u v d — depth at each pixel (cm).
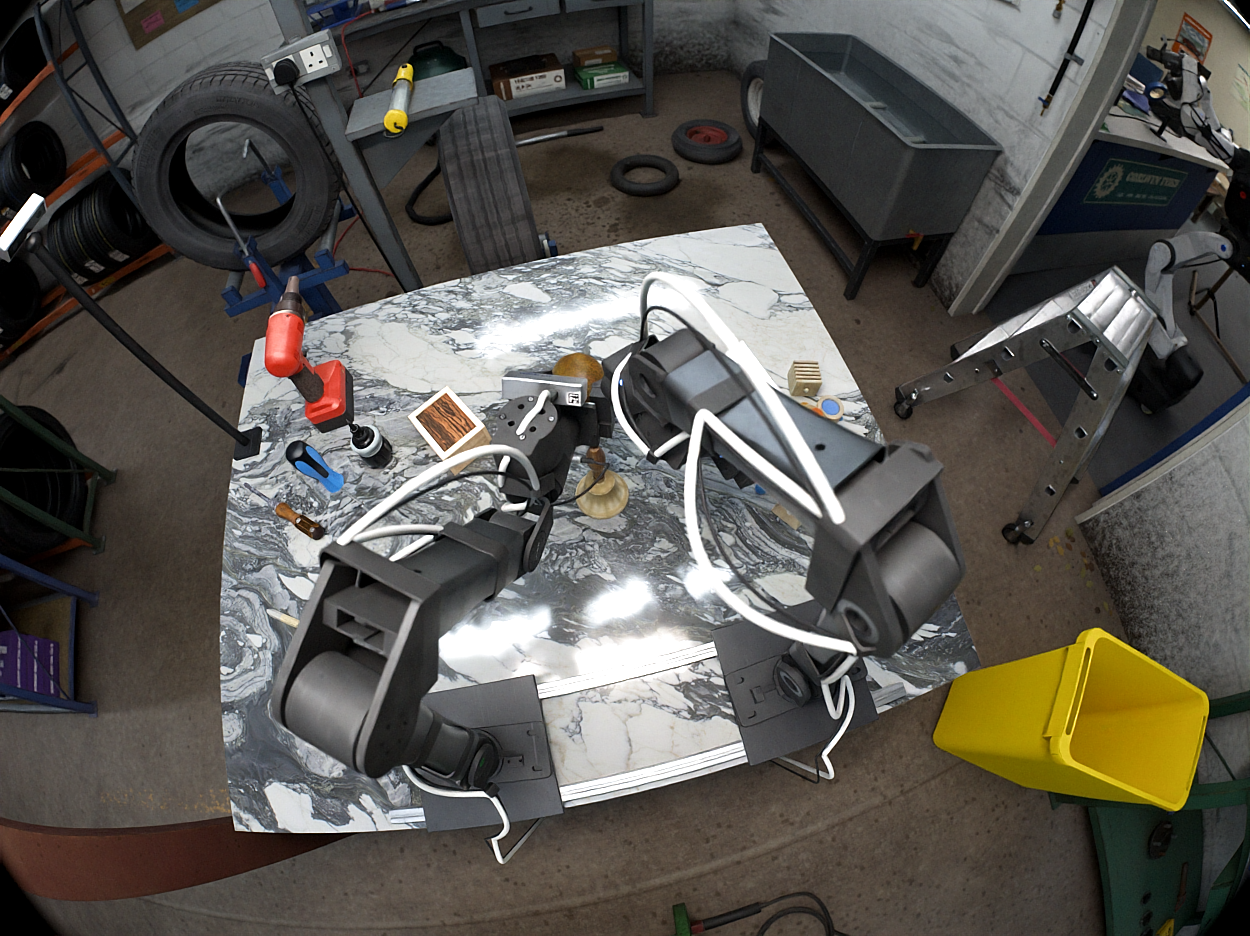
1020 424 170.6
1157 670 71.6
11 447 134.2
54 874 19.9
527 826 117.2
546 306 96.1
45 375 206.8
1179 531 105.4
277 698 25.5
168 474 169.9
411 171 256.9
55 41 107.6
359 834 113.8
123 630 138.2
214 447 175.2
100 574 148.3
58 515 147.2
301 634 27.3
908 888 102.7
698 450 34.4
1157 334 156.5
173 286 228.3
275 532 75.7
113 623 139.2
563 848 114.4
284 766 58.3
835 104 158.5
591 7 206.0
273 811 54.8
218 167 252.9
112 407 189.0
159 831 45.3
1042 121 117.0
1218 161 137.2
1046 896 92.4
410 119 89.3
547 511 51.0
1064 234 189.0
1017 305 200.3
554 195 236.6
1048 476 127.0
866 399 176.9
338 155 93.6
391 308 98.0
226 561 73.1
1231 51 141.2
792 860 110.4
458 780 43.7
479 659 66.7
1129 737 84.1
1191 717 66.7
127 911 82.5
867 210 165.3
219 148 242.4
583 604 70.2
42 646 111.4
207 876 48.8
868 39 176.5
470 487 78.9
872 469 29.9
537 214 229.7
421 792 55.8
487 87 266.5
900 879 104.4
